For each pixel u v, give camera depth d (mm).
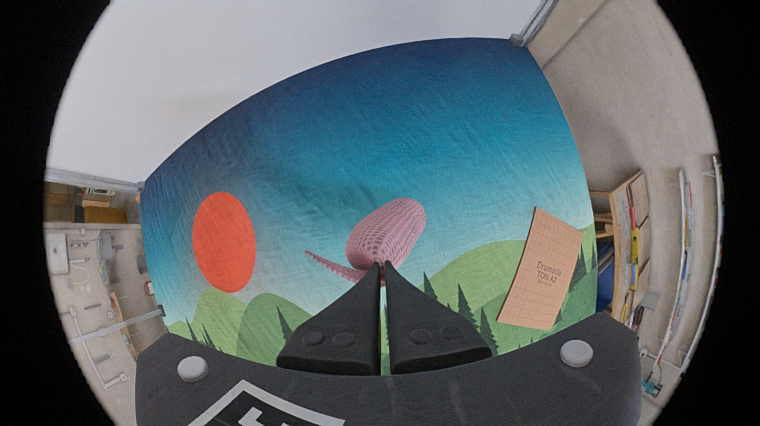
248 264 481
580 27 536
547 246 450
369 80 492
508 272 460
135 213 1480
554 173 465
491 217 467
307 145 489
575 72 824
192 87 331
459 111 481
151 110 280
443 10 374
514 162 471
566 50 790
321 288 473
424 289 465
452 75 486
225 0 172
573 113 1030
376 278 81
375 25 405
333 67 497
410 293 61
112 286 708
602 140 834
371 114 487
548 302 442
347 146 485
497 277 460
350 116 488
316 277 474
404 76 489
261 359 468
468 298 461
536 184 466
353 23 381
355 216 477
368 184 479
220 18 206
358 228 202
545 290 444
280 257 479
